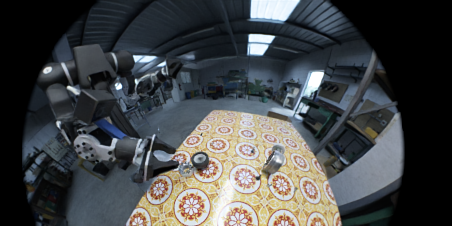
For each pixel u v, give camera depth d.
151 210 0.177
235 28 1.216
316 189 0.166
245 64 4.206
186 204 0.195
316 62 1.083
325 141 0.358
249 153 0.309
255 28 1.075
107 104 0.073
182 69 3.882
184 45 2.082
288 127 0.453
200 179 0.247
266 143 0.345
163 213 0.174
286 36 0.943
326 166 0.374
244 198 0.197
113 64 0.130
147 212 0.171
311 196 0.158
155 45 1.590
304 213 0.134
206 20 0.901
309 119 1.659
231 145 0.347
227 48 2.776
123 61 0.155
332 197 0.128
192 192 0.219
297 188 0.177
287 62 2.899
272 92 4.975
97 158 0.080
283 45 1.494
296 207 0.151
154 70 4.565
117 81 2.700
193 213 0.178
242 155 0.304
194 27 1.164
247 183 0.226
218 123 0.497
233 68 4.690
